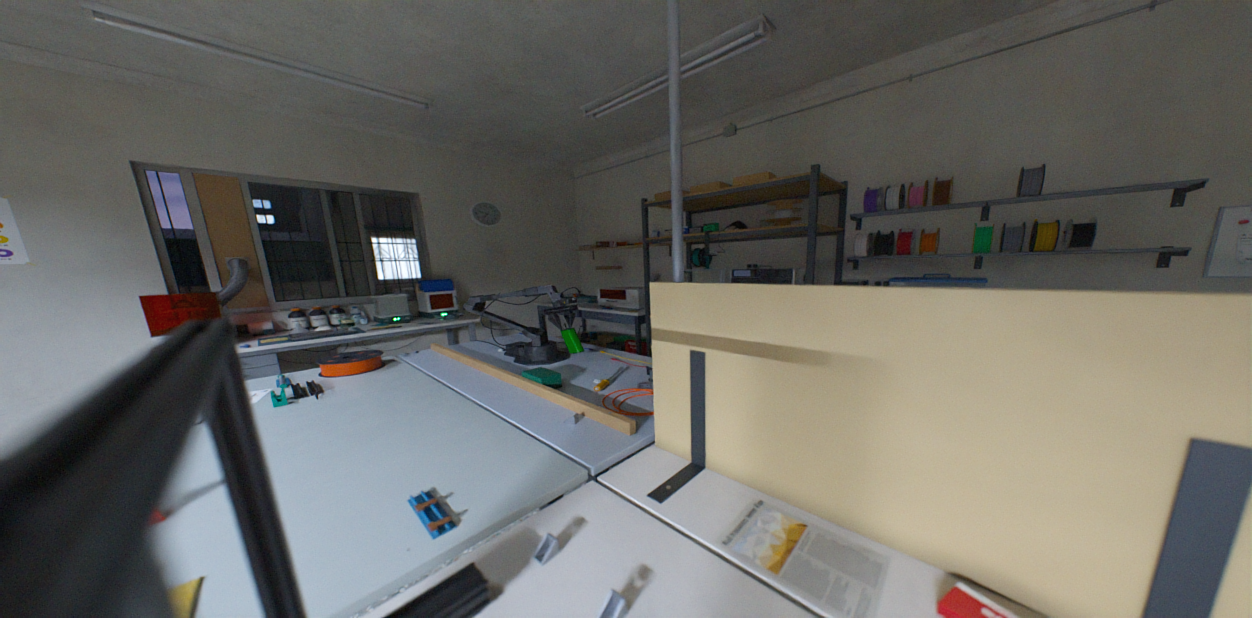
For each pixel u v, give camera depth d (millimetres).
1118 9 1454
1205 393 285
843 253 2274
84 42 1613
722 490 589
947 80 1824
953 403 394
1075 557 350
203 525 517
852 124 2129
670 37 579
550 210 3778
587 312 3155
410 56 1783
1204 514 293
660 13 1522
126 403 102
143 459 63
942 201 1776
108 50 1674
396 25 1554
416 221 2936
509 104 2336
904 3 1500
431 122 2589
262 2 1403
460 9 1468
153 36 1502
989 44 1707
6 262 1676
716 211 2833
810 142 2298
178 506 561
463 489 585
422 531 494
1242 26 1287
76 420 80
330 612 380
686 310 623
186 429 97
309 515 532
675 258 646
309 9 1446
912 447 427
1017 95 1674
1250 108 1302
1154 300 294
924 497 427
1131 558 325
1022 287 1765
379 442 753
